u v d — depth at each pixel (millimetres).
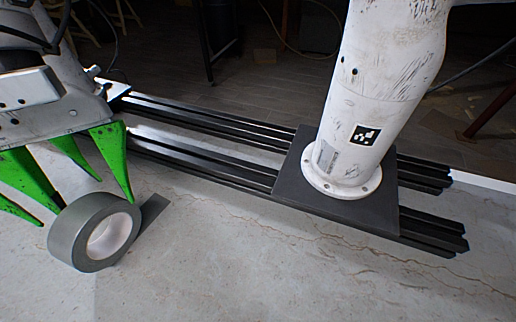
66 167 420
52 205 249
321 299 270
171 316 261
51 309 267
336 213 296
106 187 387
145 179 398
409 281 282
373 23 168
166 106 492
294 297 272
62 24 216
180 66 2371
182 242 320
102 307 268
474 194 366
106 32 2744
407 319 256
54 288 283
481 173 1350
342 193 306
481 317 256
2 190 386
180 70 2310
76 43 2851
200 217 346
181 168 397
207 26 2280
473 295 271
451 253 288
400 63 175
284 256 305
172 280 287
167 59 2492
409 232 286
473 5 2590
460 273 287
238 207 357
